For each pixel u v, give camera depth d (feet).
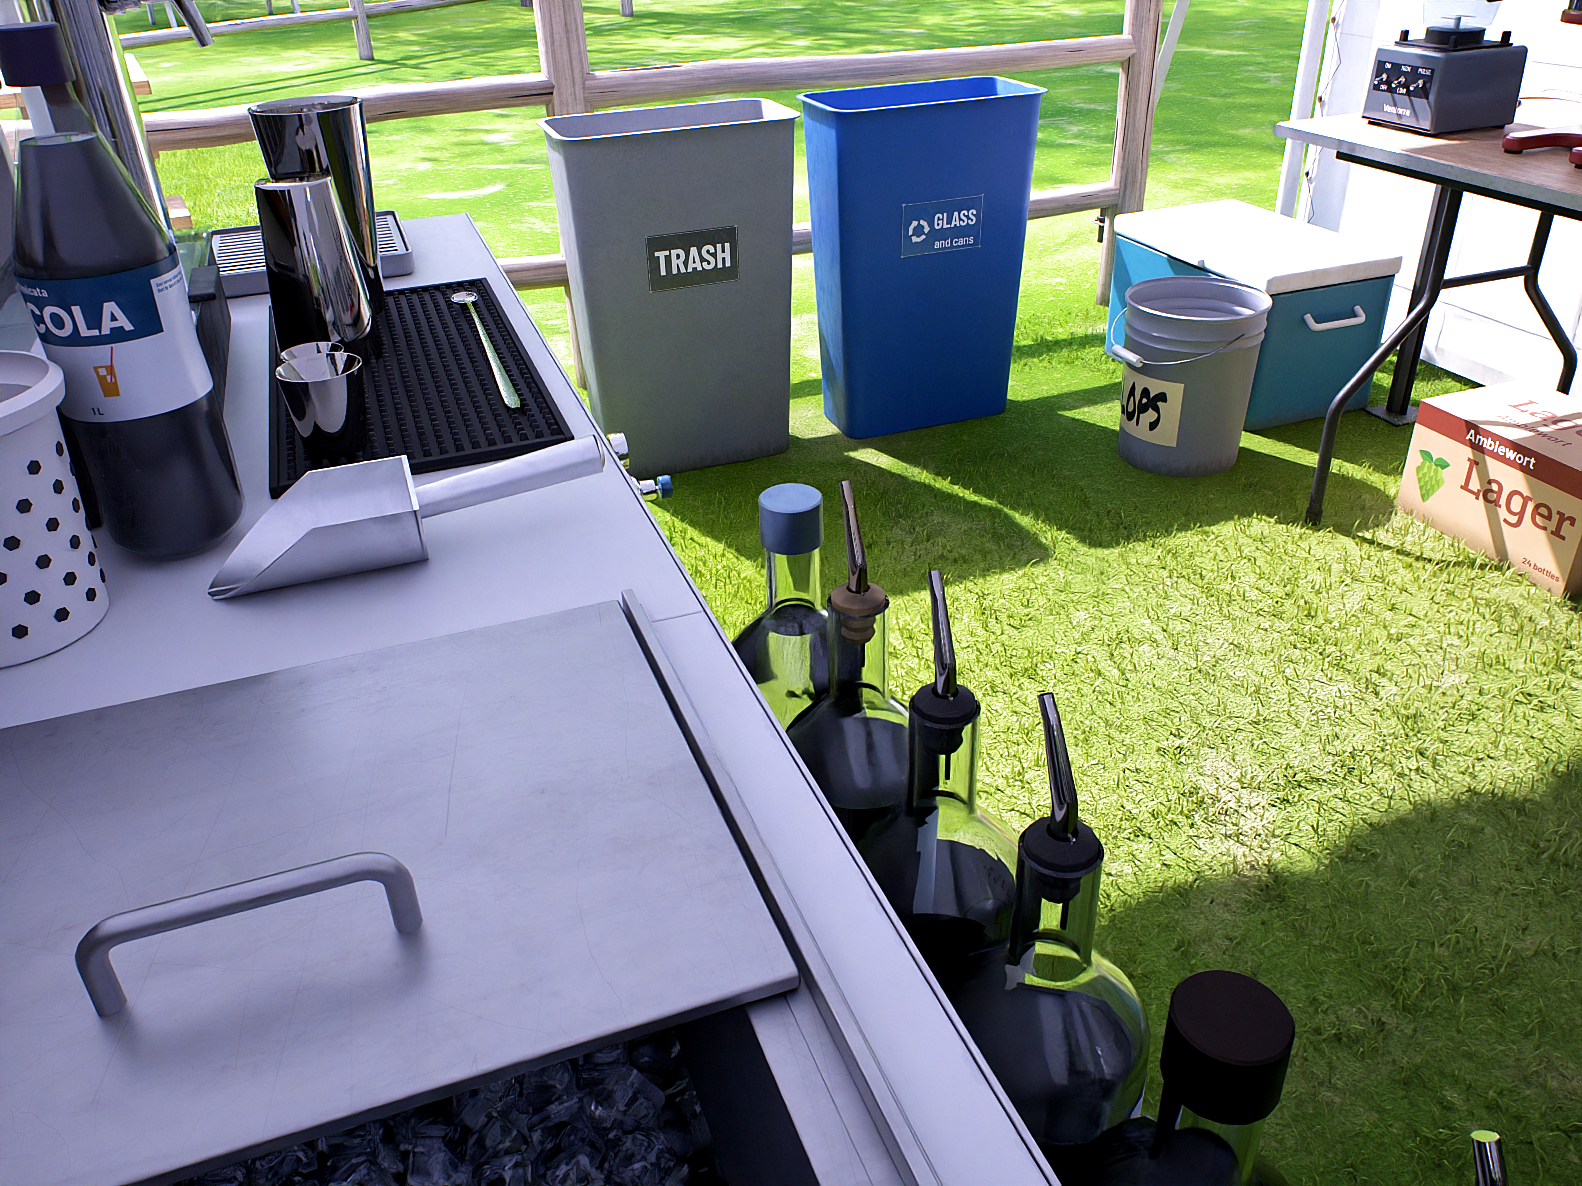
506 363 3.239
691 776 1.705
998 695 6.692
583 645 2.004
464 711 1.857
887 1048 1.354
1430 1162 4.234
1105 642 7.014
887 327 9.295
